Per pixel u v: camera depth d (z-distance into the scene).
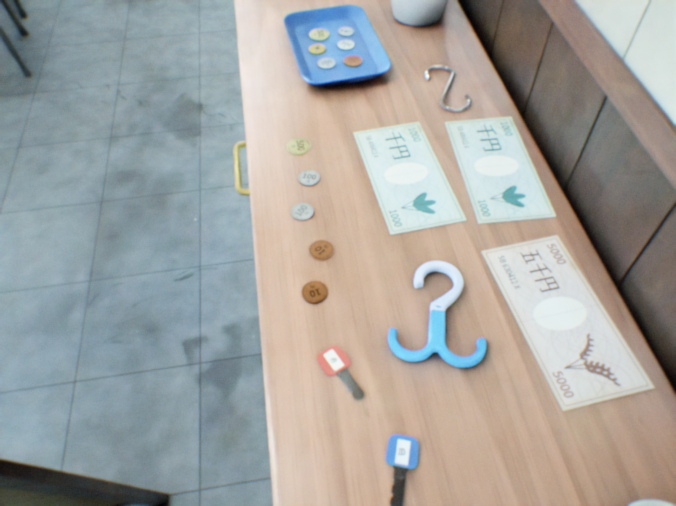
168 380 1.335
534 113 0.609
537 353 0.442
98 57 2.166
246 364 1.357
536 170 0.568
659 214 0.426
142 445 1.241
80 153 1.832
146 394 1.315
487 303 0.472
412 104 0.637
